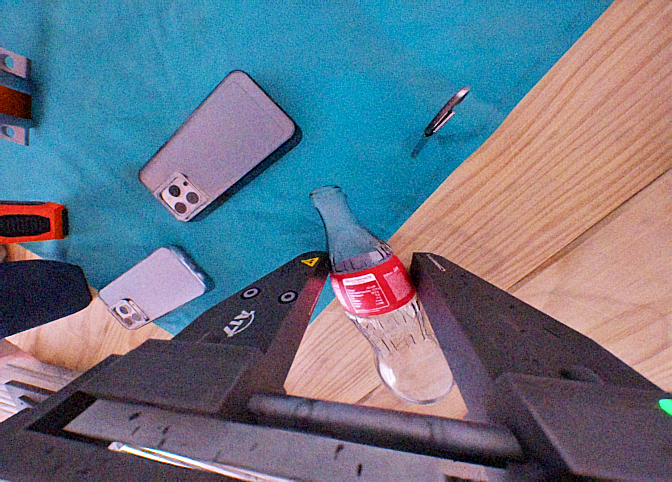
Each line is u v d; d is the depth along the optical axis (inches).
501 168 4.16
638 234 3.93
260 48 4.58
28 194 7.62
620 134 3.64
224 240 6.11
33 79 6.23
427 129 2.75
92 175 6.64
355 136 4.60
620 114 3.58
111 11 5.15
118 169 6.36
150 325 7.93
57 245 7.97
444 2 3.71
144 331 8.11
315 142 4.82
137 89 5.54
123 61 5.42
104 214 6.97
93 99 5.86
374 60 4.13
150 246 6.54
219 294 6.68
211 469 7.24
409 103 3.94
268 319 2.22
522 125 3.92
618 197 3.86
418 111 3.94
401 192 4.67
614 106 3.57
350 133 4.60
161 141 5.69
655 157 3.61
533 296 4.61
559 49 3.53
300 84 4.44
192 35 4.86
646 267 4.02
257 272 6.12
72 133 6.43
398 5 3.87
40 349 10.39
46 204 6.76
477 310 2.21
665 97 3.41
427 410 6.00
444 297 2.47
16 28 5.92
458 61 3.88
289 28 4.37
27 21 5.78
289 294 2.67
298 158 5.01
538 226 4.26
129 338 8.44
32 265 6.85
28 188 7.54
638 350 4.40
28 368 10.18
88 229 7.34
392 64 4.08
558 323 1.98
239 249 6.07
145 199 6.41
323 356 6.38
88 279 8.02
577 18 3.40
